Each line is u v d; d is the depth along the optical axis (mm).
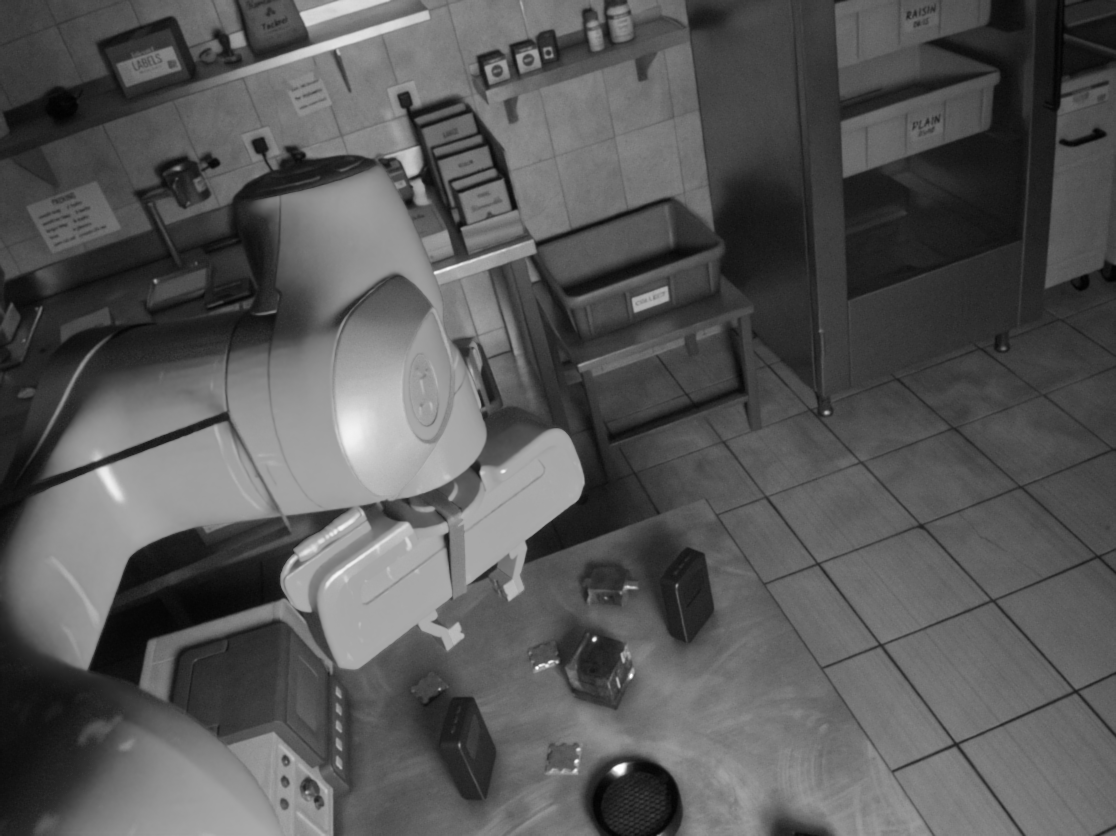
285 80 2612
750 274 3007
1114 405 2697
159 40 2286
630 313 2705
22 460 385
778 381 3143
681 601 1177
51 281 2705
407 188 2650
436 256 2324
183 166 2500
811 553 2513
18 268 2684
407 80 2703
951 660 2162
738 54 2533
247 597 2873
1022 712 2018
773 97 2418
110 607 398
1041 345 2987
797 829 1002
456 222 2402
